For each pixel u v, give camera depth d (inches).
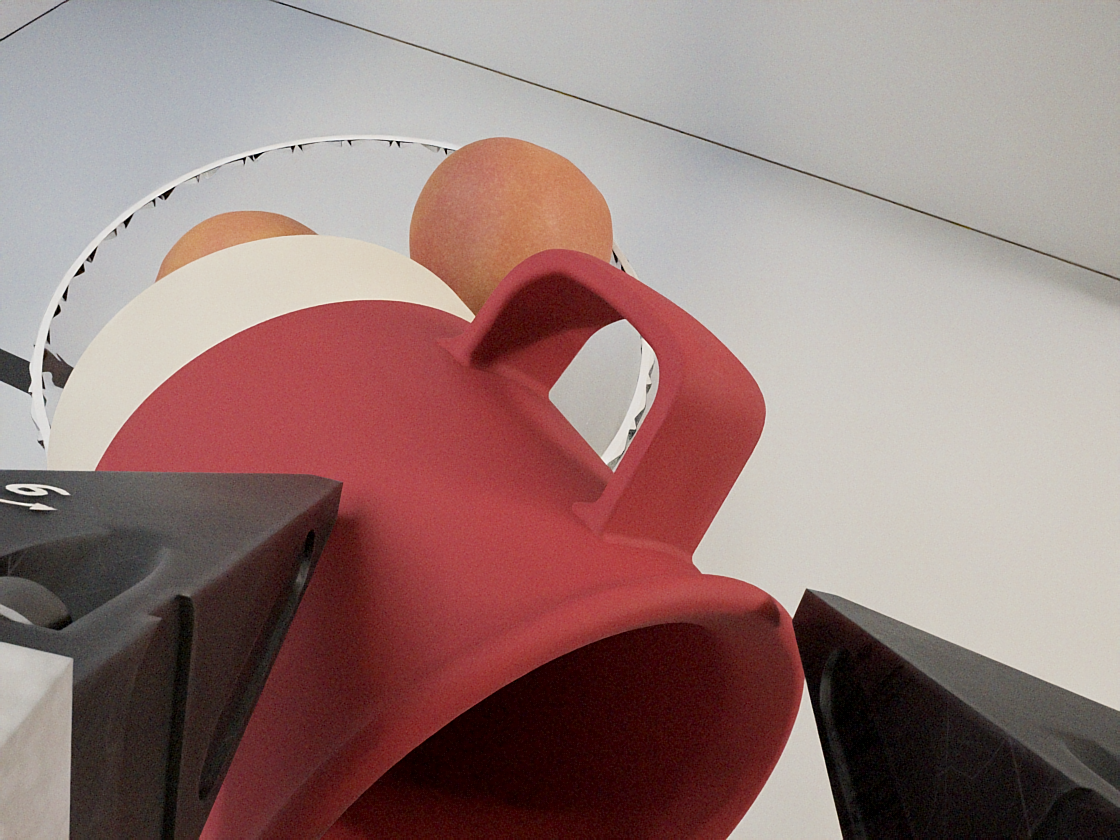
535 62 26.05
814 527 17.72
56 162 22.73
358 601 3.72
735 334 20.83
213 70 25.78
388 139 16.26
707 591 3.76
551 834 5.72
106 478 2.92
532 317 5.27
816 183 24.69
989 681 3.09
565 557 3.91
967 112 21.81
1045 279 22.98
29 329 19.24
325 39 27.24
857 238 23.36
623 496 4.11
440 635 3.54
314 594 3.81
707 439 4.24
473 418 4.68
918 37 21.01
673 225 23.08
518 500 4.18
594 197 13.44
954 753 2.70
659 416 4.08
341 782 3.07
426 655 3.48
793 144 24.47
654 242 22.61
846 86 22.64
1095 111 20.50
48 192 22.01
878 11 20.97
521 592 3.69
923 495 18.41
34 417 11.95
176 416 4.85
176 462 4.65
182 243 13.49
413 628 3.58
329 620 3.70
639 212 23.29
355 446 4.37
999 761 2.49
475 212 12.53
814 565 17.18
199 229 13.54
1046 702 2.97
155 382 5.12
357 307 5.41
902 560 17.41
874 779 3.19
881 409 19.77
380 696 3.39
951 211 23.91
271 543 2.74
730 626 4.13
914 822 2.82
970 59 20.87
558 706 6.27
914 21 20.79
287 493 3.41
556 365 5.61
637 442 4.13
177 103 24.67
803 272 22.36
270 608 2.97
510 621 3.52
